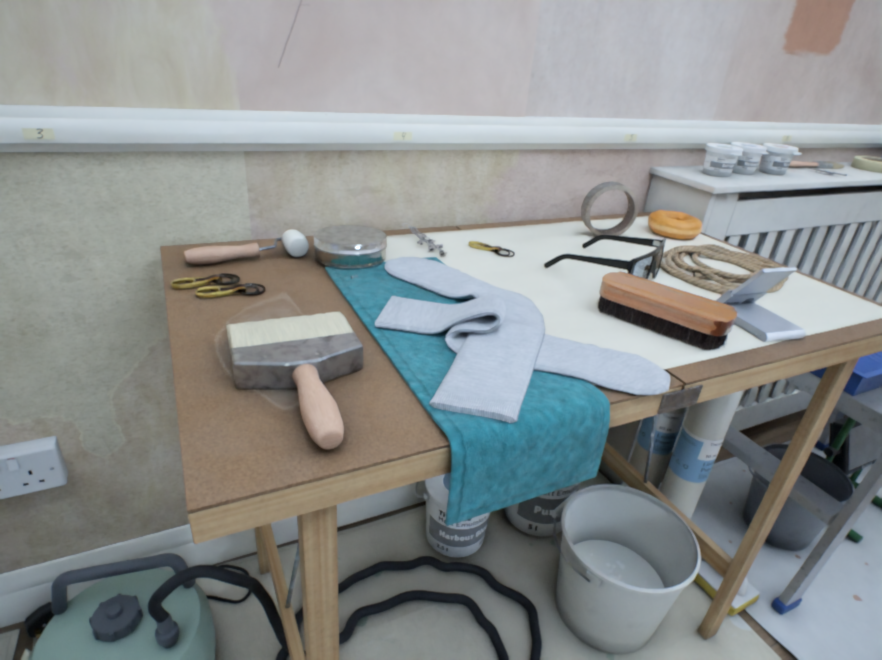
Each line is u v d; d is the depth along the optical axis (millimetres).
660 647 1107
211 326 626
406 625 1105
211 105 807
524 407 523
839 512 1107
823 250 1409
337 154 920
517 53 976
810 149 1455
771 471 1213
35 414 902
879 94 1474
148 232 850
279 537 1243
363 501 1308
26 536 995
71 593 1071
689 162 1284
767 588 1253
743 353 673
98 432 963
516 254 919
